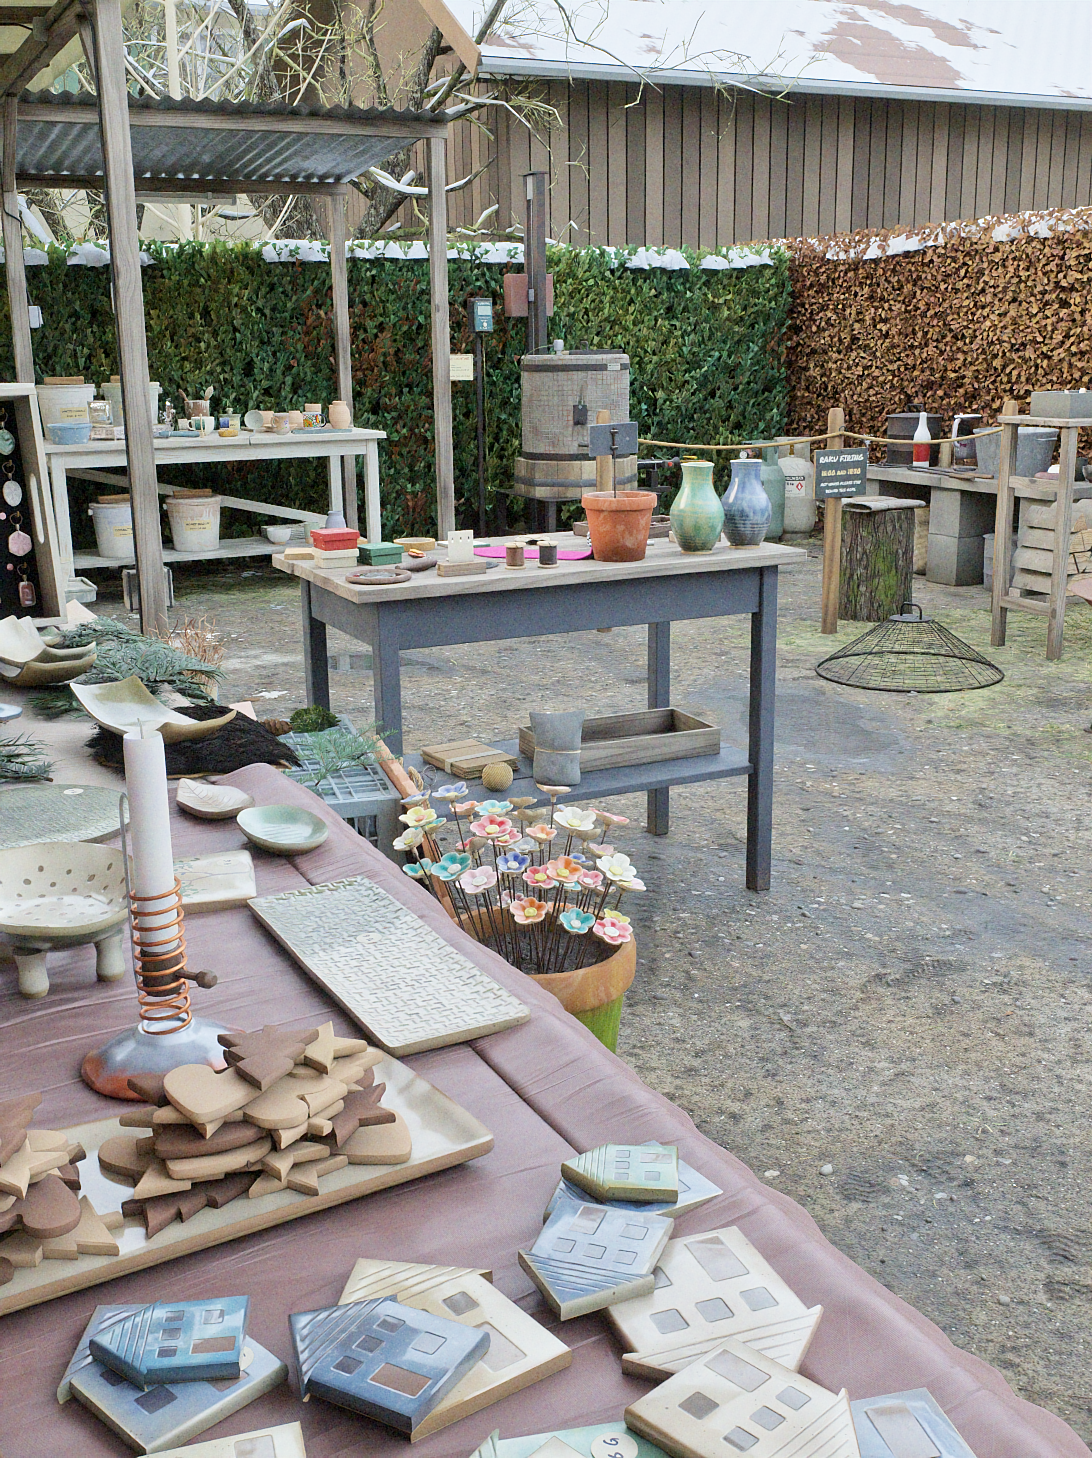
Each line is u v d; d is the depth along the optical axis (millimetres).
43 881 1012
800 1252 649
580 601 3048
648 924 3217
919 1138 2352
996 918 3223
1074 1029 2709
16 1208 647
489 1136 732
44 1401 576
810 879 3467
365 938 994
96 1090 808
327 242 7978
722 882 3456
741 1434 530
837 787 4160
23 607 2125
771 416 9419
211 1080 708
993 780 4203
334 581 2905
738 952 3066
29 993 924
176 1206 680
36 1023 893
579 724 3170
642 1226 655
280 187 7560
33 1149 683
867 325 8745
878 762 4394
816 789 4145
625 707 5081
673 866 3564
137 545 4264
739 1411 542
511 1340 594
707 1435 530
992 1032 2702
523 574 2945
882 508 6347
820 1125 2395
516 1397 574
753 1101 2472
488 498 8654
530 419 7800
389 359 8200
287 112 6253
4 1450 551
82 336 7489
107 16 3901
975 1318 1923
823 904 3315
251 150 6869
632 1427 544
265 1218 671
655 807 3765
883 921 3215
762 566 3214
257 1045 729
